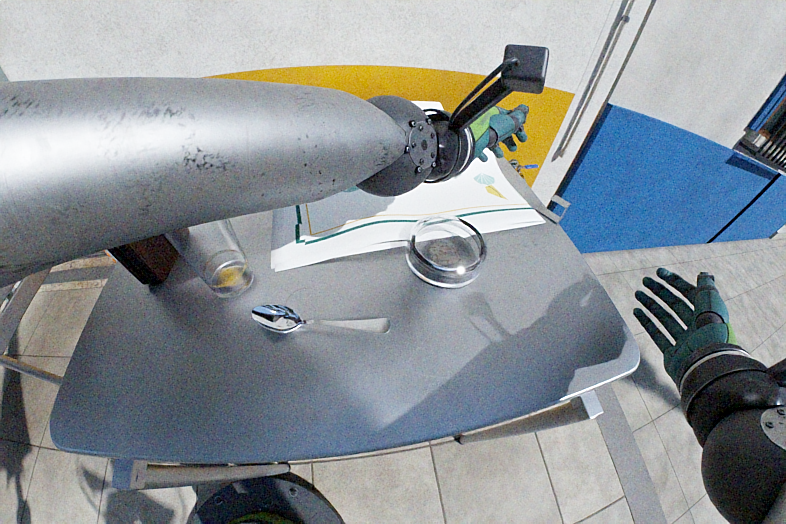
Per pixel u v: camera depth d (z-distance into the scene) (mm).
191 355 219
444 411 215
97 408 167
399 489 691
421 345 254
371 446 192
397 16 501
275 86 98
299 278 290
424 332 263
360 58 567
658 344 228
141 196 67
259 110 88
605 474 715
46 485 450
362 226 331
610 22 517
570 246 369
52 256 54
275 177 102
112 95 53
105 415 166
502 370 242
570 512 643
